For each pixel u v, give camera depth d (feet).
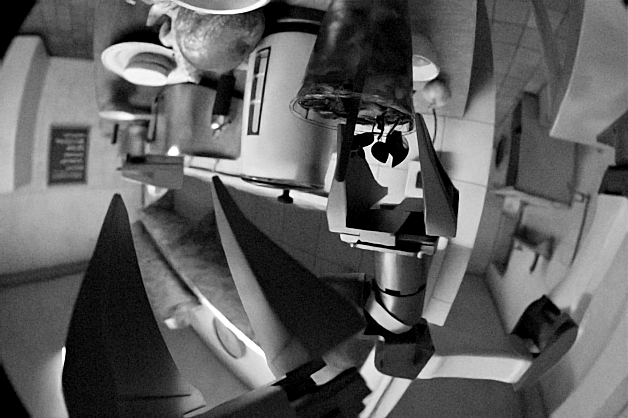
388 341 0.625
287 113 0.685
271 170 0.747
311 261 2.162
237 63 0.604
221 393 3.097
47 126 2.296
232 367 3.717
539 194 3.824
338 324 0.171
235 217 0.218
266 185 0.765
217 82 1.318
